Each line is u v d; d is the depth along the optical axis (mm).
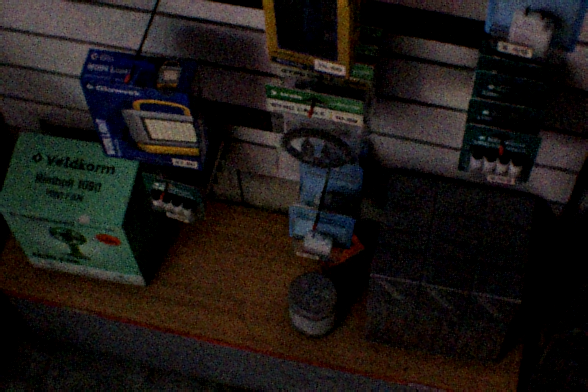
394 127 1507
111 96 1301
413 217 1558
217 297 1824
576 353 1565
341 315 1803
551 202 1594
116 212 1633
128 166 1665
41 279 1849
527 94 1257
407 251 1535
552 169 1505
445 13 1250
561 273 1569
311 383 1944
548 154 1470
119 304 1824
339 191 1609
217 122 1590
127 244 1679
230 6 1341
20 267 1860
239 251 1859
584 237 1402
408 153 1562
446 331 1660
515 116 1240
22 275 1853
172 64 1285
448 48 1310
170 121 1331
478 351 1711
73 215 1632
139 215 1716
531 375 1691
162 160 1429
